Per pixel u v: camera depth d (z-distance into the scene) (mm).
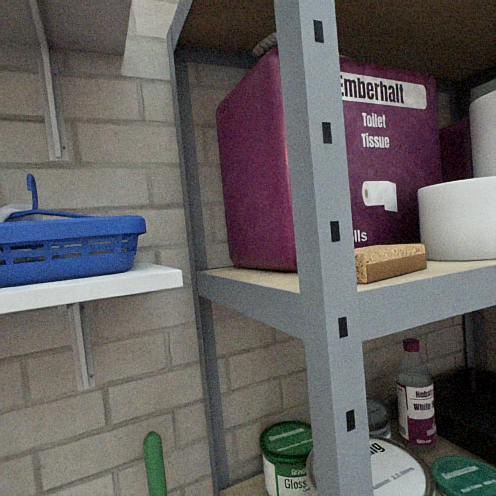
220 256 662
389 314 289
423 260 370
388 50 707
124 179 589
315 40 254
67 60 553
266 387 705
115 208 583
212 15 543
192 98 637
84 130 563
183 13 505
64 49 551
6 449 522
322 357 269
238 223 556
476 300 336
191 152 623
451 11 594
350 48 685
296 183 276
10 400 523
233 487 652
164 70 616
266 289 351
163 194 616
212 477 640
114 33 524
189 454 639
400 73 514
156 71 610
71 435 558
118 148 585
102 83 574
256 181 486
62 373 552
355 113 473
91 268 373
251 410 691
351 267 270
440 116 915
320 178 257
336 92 263
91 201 568
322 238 258
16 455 527
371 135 487
